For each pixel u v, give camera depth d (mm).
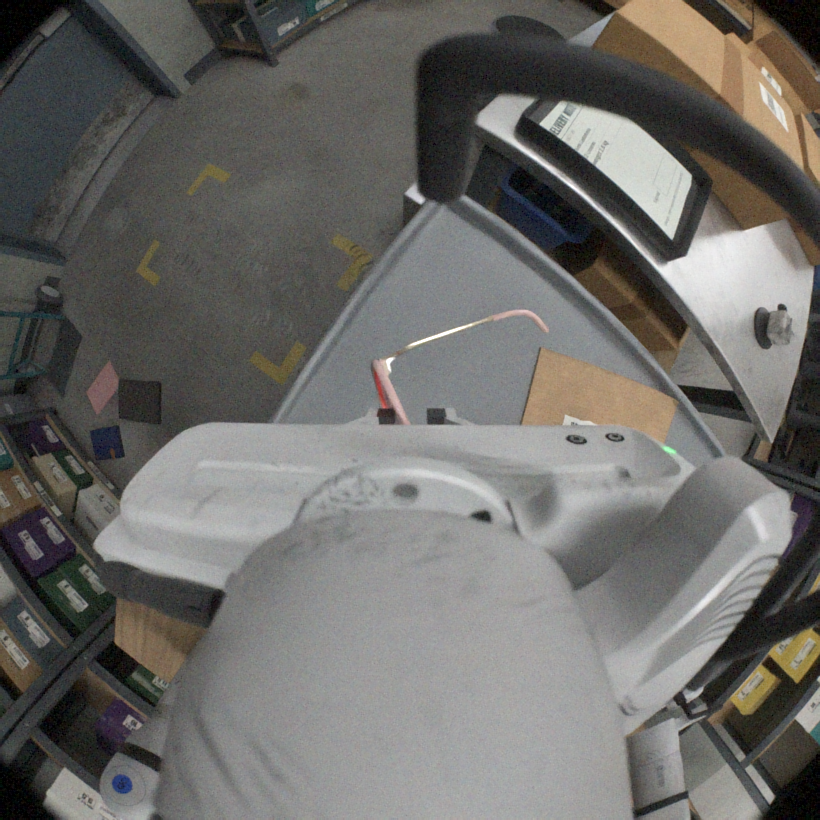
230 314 1172
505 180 537
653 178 305
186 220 1109
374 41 995
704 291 335
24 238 794
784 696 438
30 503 748
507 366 374
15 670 260
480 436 128
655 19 135
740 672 802
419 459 82
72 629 590
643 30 145
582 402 377
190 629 374
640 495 71
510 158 335
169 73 800
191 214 1107
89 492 1086
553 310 367
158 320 1162
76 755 289
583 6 898
